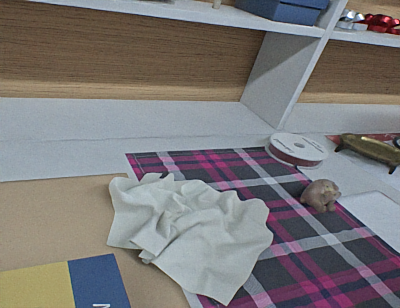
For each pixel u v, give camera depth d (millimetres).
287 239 313
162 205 321
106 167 365
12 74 452
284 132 538
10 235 261
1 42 421
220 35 521
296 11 418
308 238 320
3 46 425
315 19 436
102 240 274
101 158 379
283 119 530
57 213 291
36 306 196
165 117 507
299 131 553
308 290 263
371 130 620
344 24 468
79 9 427
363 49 648
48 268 219
